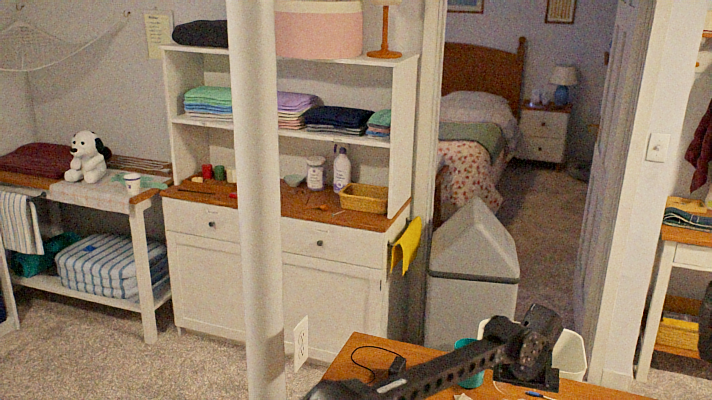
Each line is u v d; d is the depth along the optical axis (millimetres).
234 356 3054
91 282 3182
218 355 3059
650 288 3182
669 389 2882
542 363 1079
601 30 5690
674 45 2344
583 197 5256
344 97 2853
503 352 993
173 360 3015
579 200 5186
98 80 3341
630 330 2774
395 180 2625
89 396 2760
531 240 4411
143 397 2759
